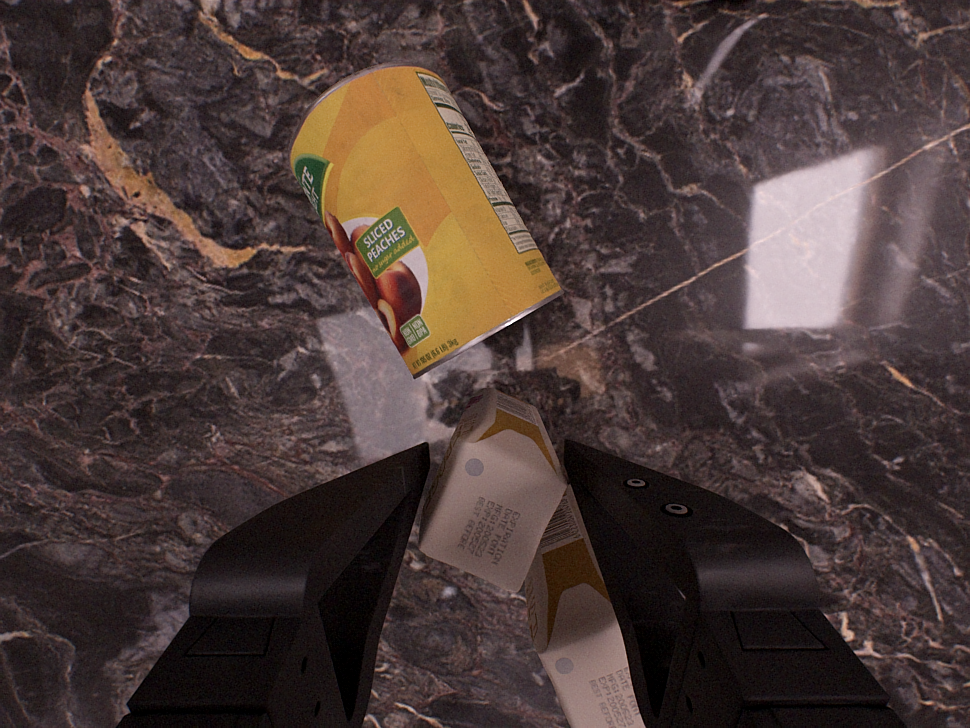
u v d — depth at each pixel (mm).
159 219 217
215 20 209
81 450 227
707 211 206
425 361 149
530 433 136
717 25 200
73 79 214
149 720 52
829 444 211
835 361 209
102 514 229
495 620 225
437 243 137
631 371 213
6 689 239
